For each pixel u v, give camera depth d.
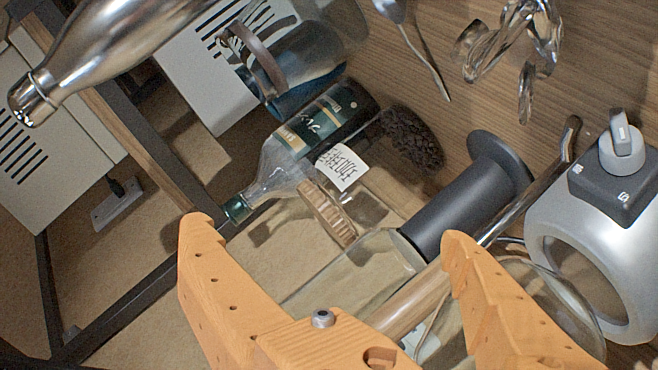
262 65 0.484
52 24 0.548
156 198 0.964
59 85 0.427
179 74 0.740
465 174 0.465
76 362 0.752
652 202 0.251
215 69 0.763
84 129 0.758
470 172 0.463
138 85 1.234
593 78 0.282
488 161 0.461
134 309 0.763
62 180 0.765
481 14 0.340
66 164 0.758
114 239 0.941
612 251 0.248
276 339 0.089
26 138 0.710
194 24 0.718
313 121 0.651
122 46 0.423
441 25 0.397
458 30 0.381
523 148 0.418
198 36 0.729
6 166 0.711
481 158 0.469
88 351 0.754
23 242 1.108
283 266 0.721
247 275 0.121
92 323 0.760
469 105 0.452
